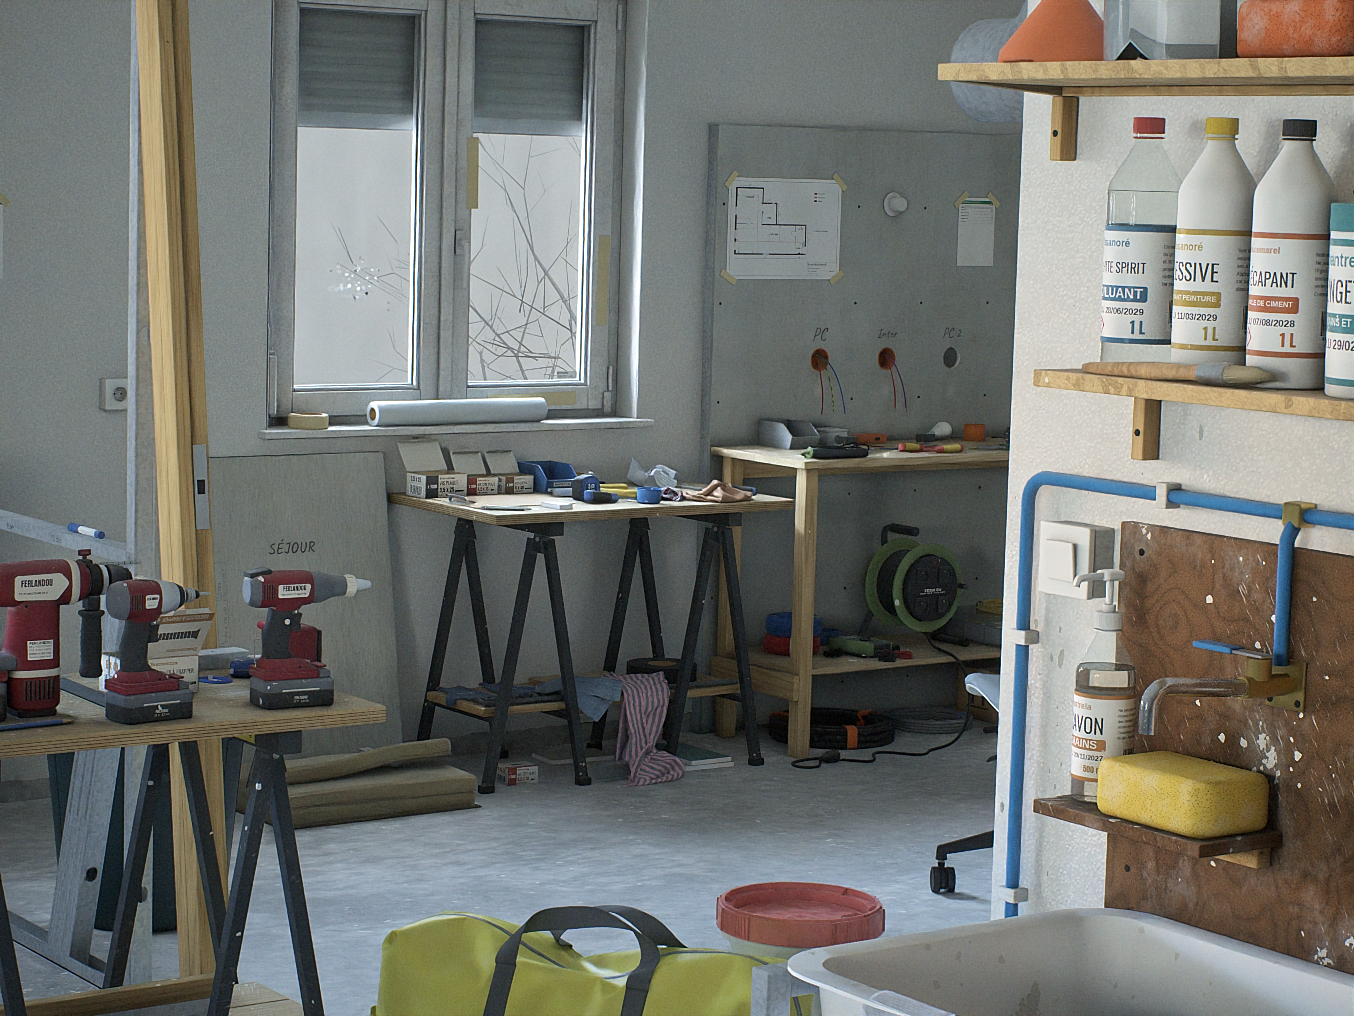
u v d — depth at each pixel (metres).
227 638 7.953
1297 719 3.104
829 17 9.041
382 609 8.230
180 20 5.689
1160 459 3.275
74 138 7.678
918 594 9.000
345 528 8.178
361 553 8.202
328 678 4.940
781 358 8.989
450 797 7.824
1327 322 2.901
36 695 4.751
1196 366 3.018
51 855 7.195
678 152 8.773
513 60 8.621
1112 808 3.164
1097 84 3.243
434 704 8.304
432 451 8.339
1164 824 3.103
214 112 7.898
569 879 7.104
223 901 5.279
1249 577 3.150
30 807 7.714
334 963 6.303
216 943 5.289
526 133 8.672
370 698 8.191
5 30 7.541
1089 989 3.263
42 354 7.690
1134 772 3.138
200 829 5.238
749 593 9.013
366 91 8.355
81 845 6.109
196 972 5.678
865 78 9.146
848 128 9.060
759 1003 3.051
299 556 8.091
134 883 5.209
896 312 9.228
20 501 7.697
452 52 8.373
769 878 7.172
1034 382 3.184
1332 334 2.883
